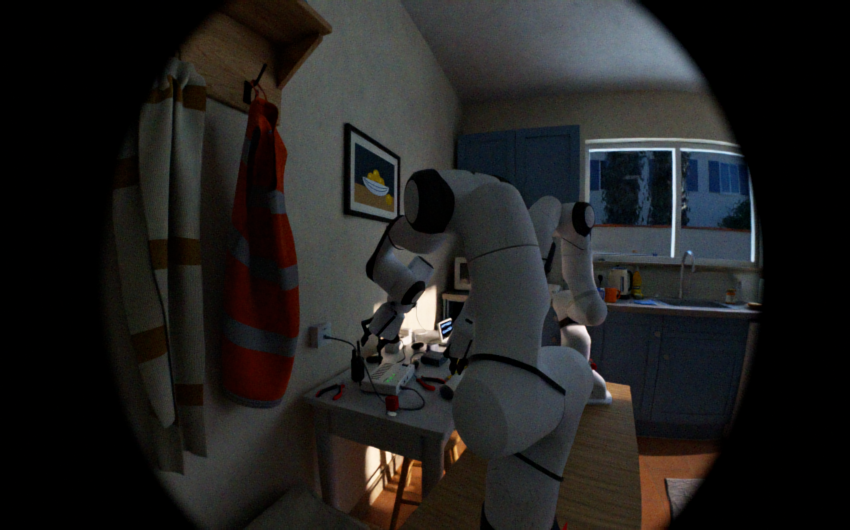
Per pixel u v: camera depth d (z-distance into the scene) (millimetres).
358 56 1167
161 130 447
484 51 1911
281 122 837
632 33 1534
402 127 1585
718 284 2061
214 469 663
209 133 634
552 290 2066
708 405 1672
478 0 1454
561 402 363
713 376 1657
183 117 501
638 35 1537
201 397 584
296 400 946
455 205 459
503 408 317
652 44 1584
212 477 655
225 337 647
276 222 643
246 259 646
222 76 625
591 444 805
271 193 632
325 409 938
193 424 575
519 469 393
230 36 622
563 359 411
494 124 2642
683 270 2092
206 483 636
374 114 1316
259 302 710
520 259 388
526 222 407
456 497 630
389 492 1486
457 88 2419
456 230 485
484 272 402
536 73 2133
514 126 2580
